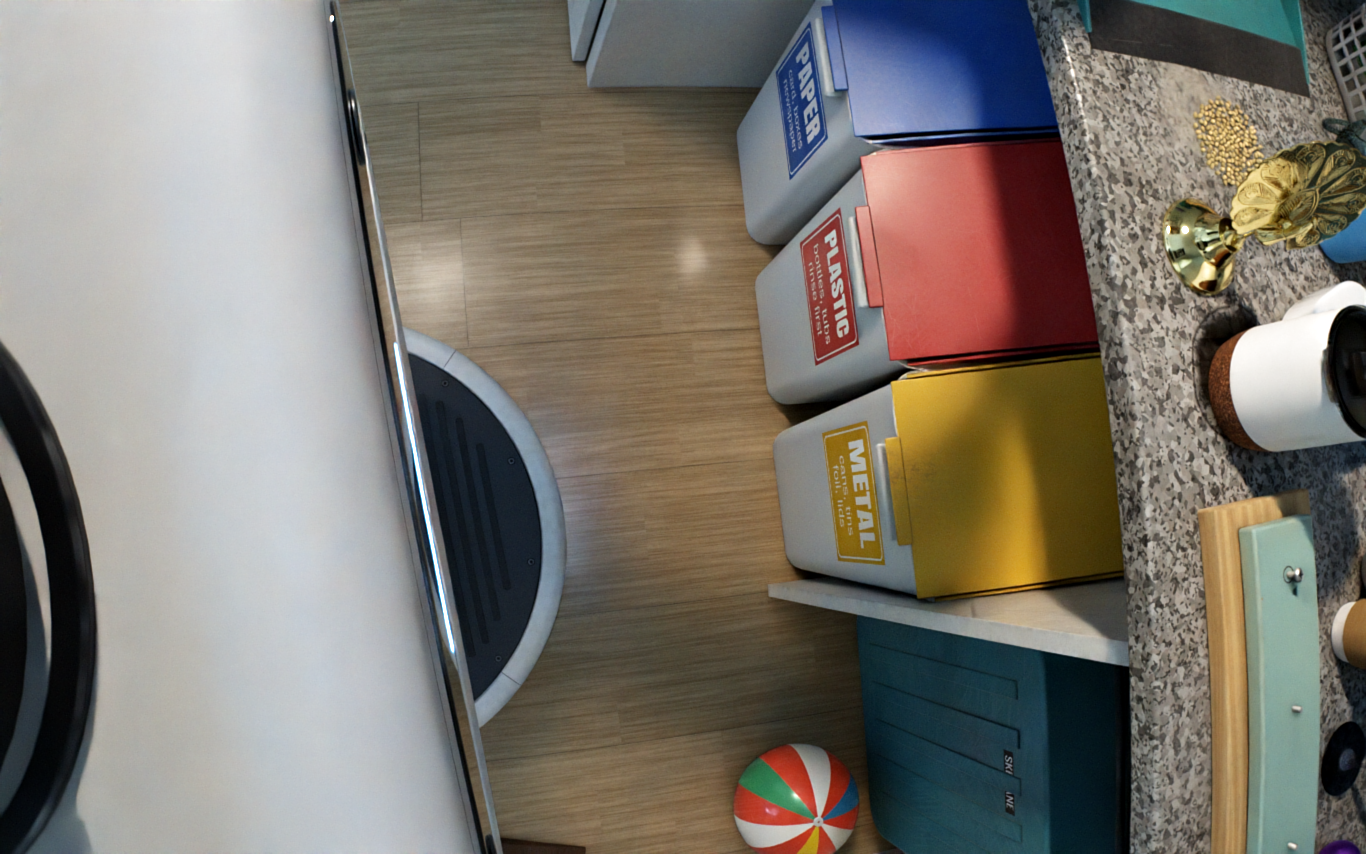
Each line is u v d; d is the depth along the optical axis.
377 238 0.180
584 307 1.363
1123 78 0.556
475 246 1.334
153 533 0.111
